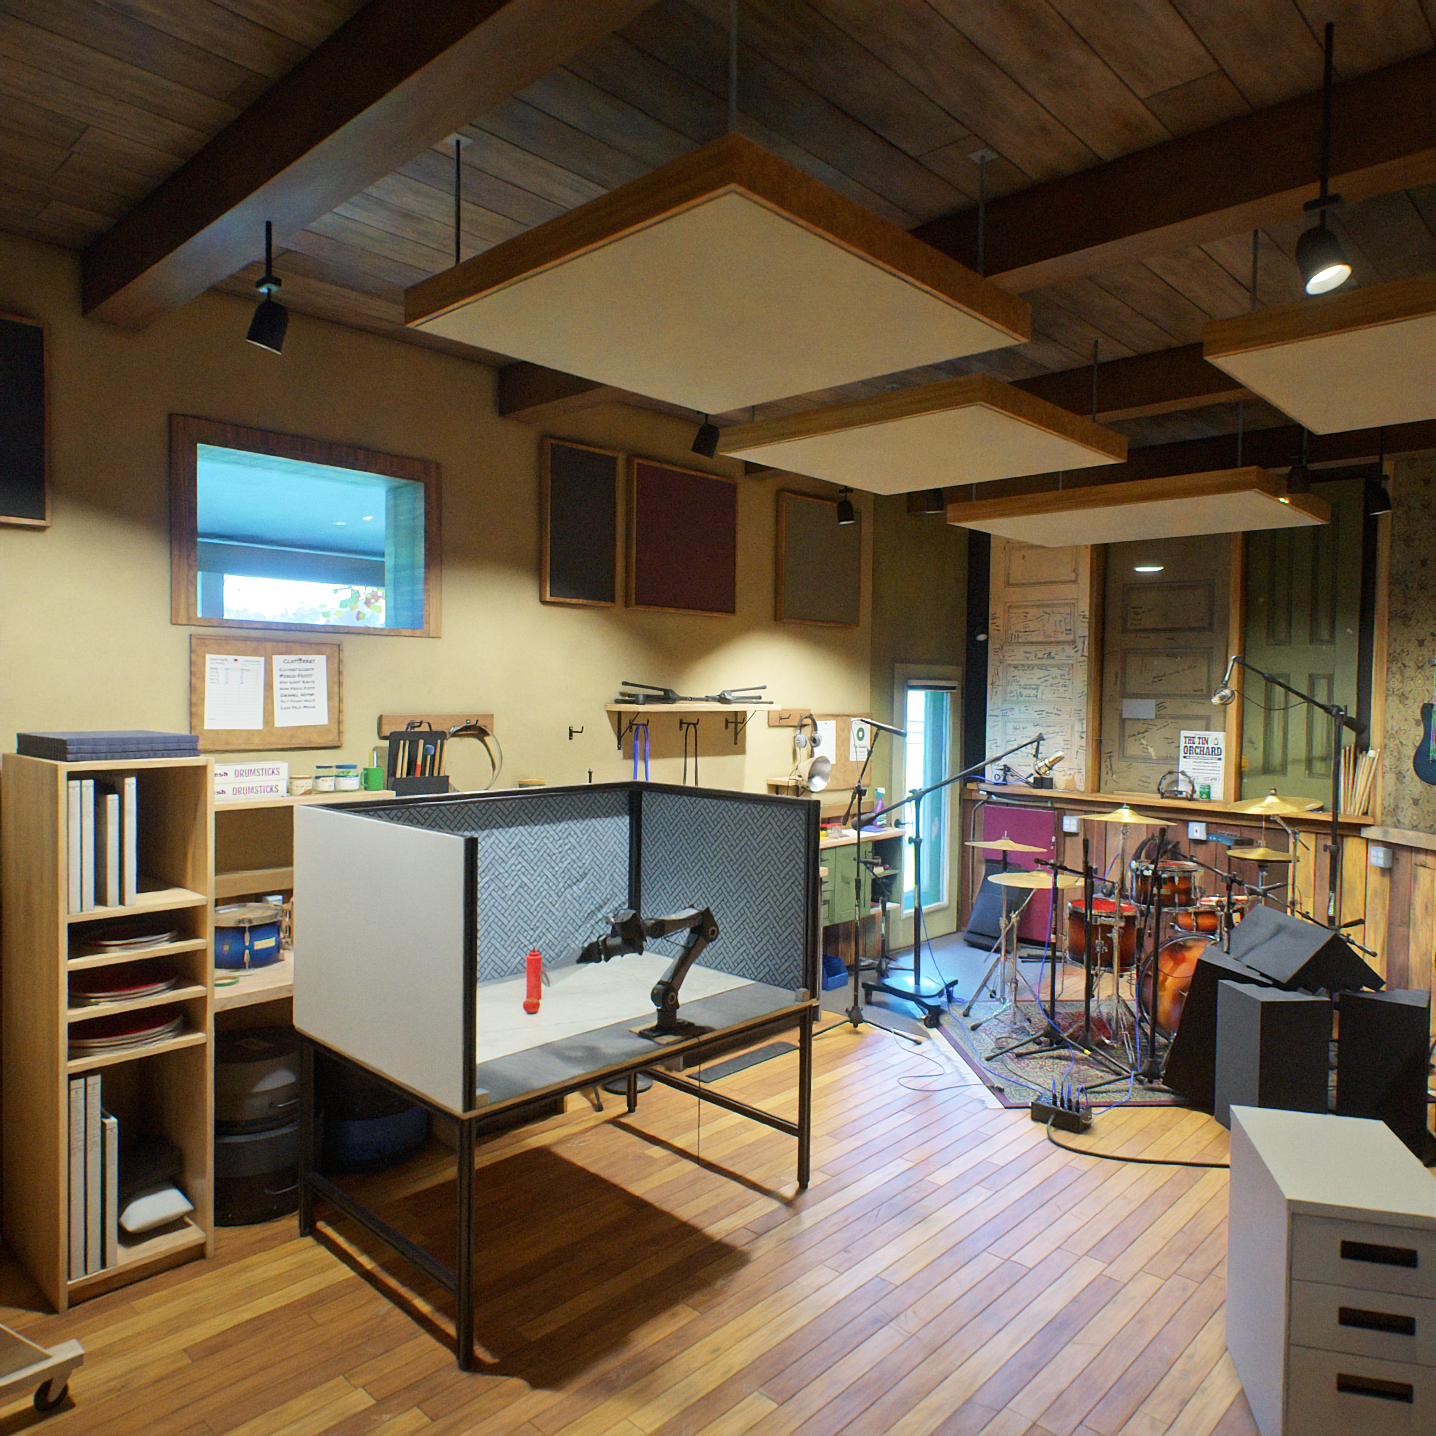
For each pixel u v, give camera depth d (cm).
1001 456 425.6
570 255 233.6
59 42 240.9
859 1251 344.2
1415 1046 420.7
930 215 321.1
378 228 336.3
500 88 217.4
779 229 218.0
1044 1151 421.0
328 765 415.7
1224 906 511.4
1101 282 371.8
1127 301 389.5
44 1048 312.4
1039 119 266.7
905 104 260.6
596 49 239.9
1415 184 253.2
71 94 262.1
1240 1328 282.2
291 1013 416.8
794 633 645.5
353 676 435.8
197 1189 339.0
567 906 429.1
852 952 700.1
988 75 247.9
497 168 295.7
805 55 241.1
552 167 294.7
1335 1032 575.6
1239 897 570.4
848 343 289.1
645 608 546.3
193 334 386.2
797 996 382.2
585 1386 276.3
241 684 401.0
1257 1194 267.9
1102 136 274.4
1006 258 308.3
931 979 607.8
